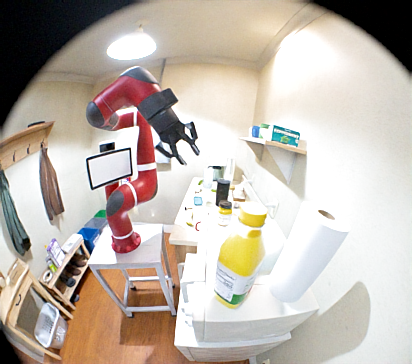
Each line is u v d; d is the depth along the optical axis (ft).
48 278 2.144
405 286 0.418
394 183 0.577
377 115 0.530
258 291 1.168
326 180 1.461
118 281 4.509
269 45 1.729
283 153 2.102
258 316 0.976
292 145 1.859
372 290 0.741
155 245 2.758
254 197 3.998
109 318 3.274
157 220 6.923
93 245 4.448
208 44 2.023
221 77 3.542
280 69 2.010
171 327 3.646
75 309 2.933
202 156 5.381
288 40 1.169
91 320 2.941
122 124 1.584
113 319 3.301
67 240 3.450
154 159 2.215
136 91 0.705
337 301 1.127
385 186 0.676
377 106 0.476
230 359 2.528
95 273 2.192
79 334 2.332
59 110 1.631
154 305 4.131
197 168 5.650
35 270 1.885
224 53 2.581
